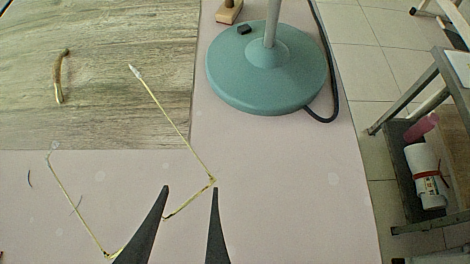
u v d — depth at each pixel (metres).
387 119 1.095
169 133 0.282
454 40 1.508
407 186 0.962
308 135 0.279
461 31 1.292
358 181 0.253
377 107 1.332
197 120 0.290
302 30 0.360
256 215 0.240
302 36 0.328
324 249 0.224
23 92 0.319
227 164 0.265
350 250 0.222
